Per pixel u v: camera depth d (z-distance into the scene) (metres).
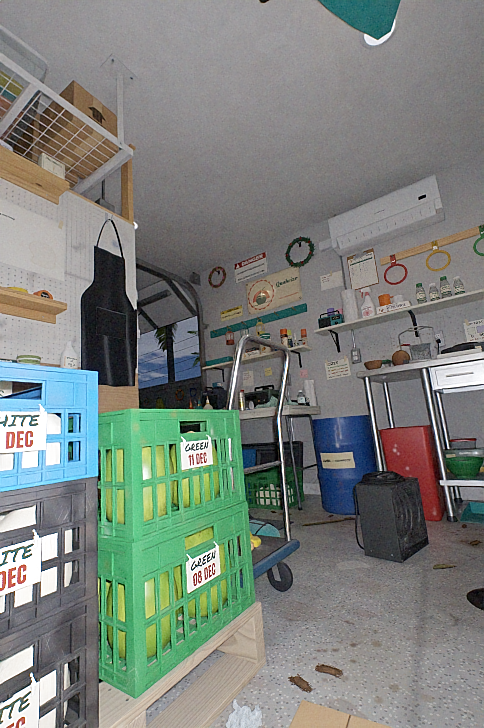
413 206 2.601
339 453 2.304
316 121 2.183
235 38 1.686
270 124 2.178
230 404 1.101
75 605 0.551
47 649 0.513
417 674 0.799
